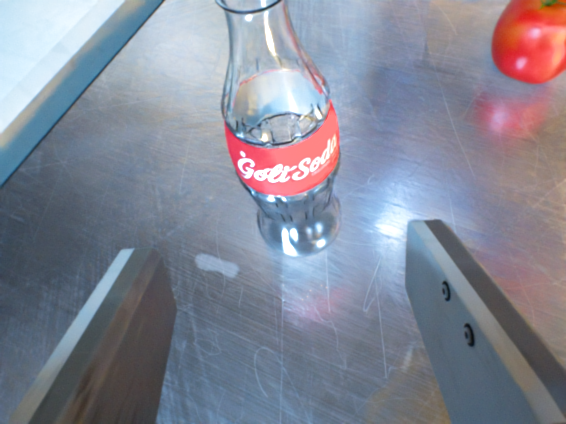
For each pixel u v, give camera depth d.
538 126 0.295
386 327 0.241
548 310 0.234
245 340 0.247
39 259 0.291
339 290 0.255
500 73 0.323
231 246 0.278
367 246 0.267
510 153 0.287
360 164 0.297
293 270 0.265
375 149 0.302
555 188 0.270
